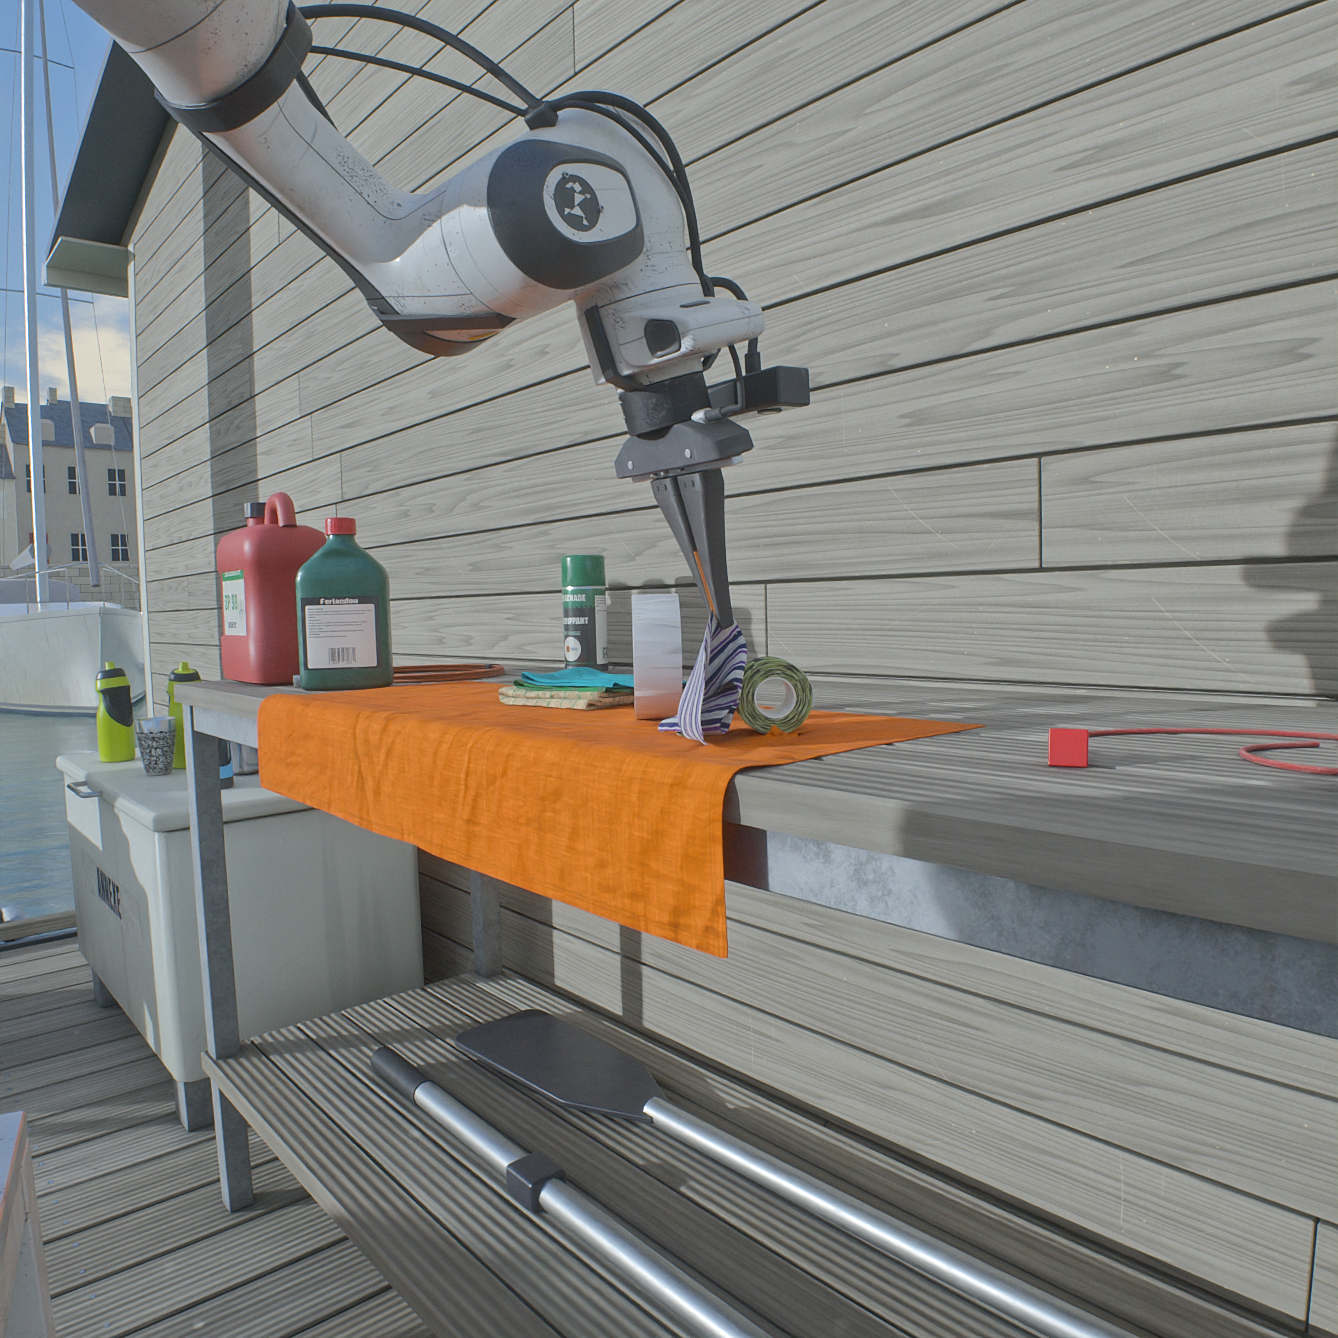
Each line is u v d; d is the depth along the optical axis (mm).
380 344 2153
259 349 2741
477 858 761
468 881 2001
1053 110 978
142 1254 1363
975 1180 1132
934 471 1119
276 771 1092
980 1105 1122
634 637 773
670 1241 1012
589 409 1597
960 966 1133
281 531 1333
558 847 676
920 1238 951
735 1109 1286
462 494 1920
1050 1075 1053
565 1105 1279
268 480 2729
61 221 3729
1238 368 868
